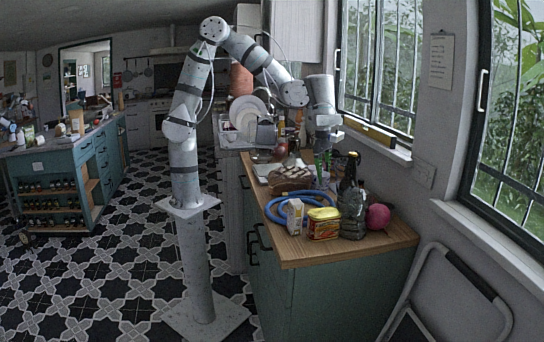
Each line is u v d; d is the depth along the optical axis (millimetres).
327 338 963
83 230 2157
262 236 1172
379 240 849
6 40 2277
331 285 844
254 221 1371
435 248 790
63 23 2590
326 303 874
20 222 1835
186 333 1443
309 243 837
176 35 4629
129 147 4713
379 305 954
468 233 611
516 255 482
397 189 996
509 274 494
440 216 770
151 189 3268
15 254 1793
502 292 507
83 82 6649
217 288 1846
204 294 1443
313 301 856
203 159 4321
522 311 430
